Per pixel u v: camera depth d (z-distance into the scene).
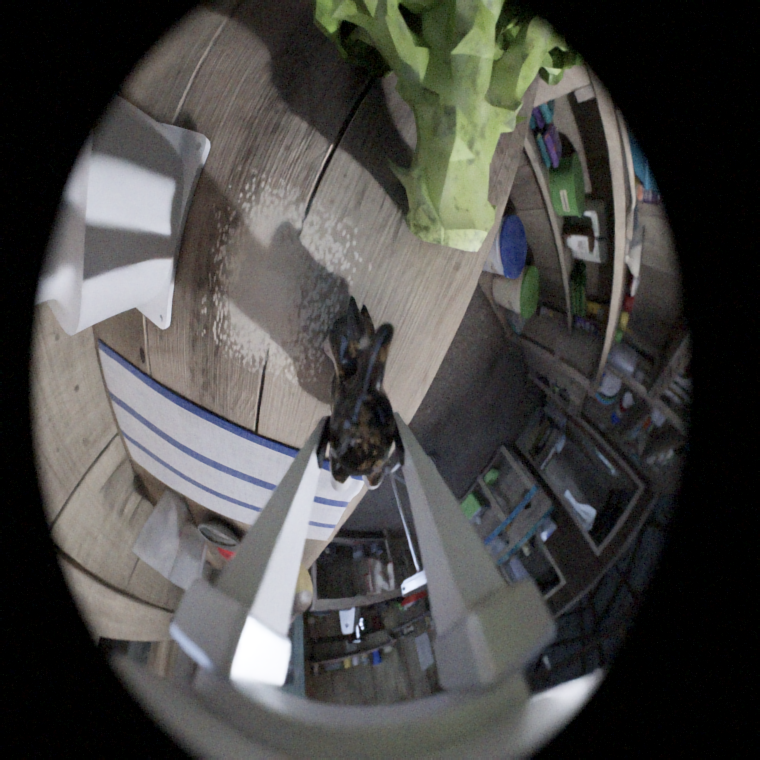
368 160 0.075
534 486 1.327
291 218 0.083
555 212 0.266
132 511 0.104
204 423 0.122
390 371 0.142
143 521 0.130
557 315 0.745
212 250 0.075
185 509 0.178
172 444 0.121
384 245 0.102
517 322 1.176
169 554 0.163
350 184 0.081
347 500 0.202
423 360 0.144
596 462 1.282
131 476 0.115
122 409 0.081
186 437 0.122
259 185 0.069
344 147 0.069
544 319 0.862
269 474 0.162
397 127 0.066
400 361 0.140
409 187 0.064
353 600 1.252
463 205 0.051
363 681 0.788
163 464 0.128
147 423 0.101
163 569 0.161
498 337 1.196
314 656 0.851
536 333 0.931
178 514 0.184
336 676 0.776
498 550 1.691
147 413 0.098
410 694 0.680
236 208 0.070
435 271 0.114
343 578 1.735
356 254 0.101
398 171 0.063
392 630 1.335
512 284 0.725
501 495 2.013
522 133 0.054
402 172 0.062
